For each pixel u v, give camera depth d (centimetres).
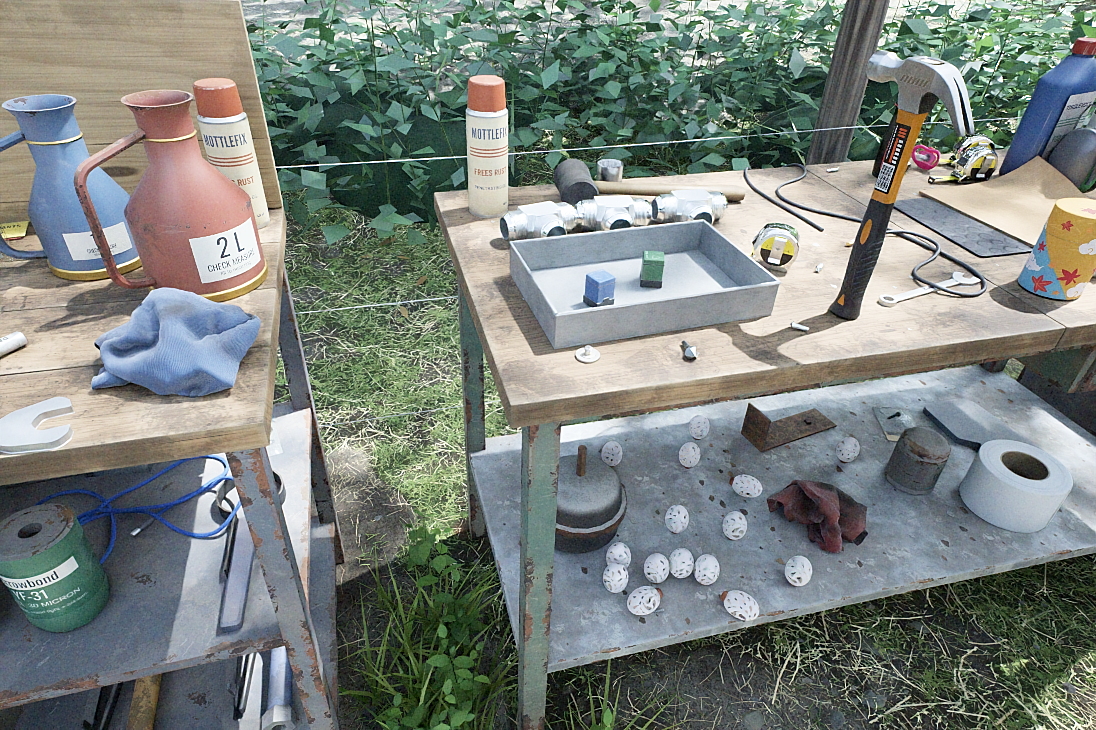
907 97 75.7
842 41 143.3
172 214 83.0
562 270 99.1
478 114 104.8
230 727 114.8
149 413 71.5
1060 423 164.9
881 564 129.4
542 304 85.0
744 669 142.3
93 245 91.1
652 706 135.4
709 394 81.0
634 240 101.4
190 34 98.4
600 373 79.3
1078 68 122.3
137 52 98.1
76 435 68.5
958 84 72.3
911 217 118.1
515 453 150.8
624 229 99.9
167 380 71.9
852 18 140.3
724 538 133.1
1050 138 127.3
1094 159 122.4
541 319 86.4
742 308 88.7
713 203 112.0
